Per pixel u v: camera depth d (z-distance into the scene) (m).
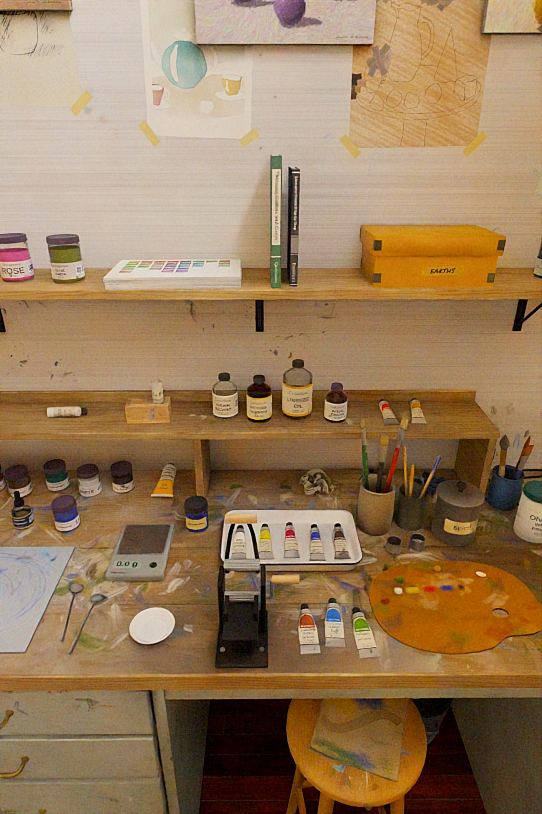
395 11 1.131
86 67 1.173
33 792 1.148
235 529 1.355
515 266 1.371
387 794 1.077
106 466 1.634
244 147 1.245
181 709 1.257
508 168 1.269
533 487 1.297
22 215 1.309
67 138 1.235
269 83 1.189
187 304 1.411
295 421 1.387
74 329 1.439
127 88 1.191
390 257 1.150
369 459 1.628
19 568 1.225
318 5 1.109
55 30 1.142
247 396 1.361
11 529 1.358
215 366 1.489
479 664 1.005
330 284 1.204
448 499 1.263
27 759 1.091
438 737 1.778
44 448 1.604
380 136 1.236
